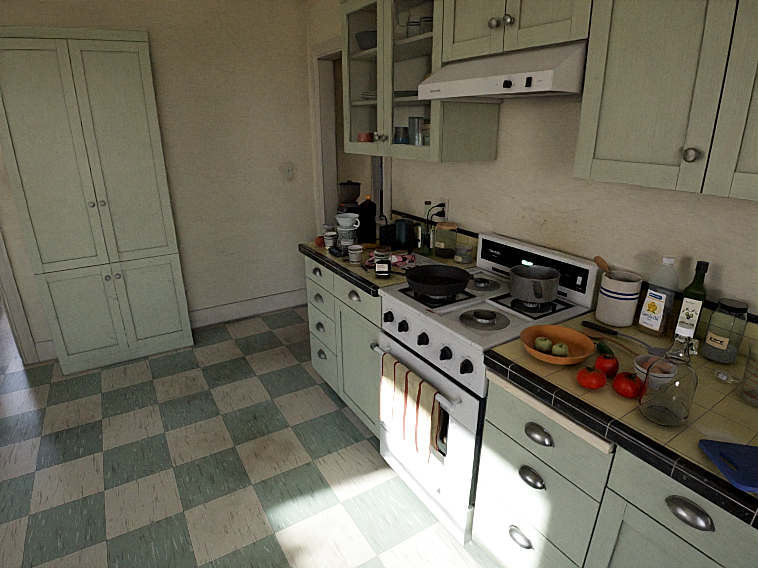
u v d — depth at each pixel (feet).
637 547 3.270
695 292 4.095
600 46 3.680
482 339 4.456
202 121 10.196
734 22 2.839
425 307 5.251
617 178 3.797
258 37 10.283
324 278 7.596
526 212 6.114
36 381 9.003
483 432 4.764
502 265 6.265
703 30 3.016
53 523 5.659
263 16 10.195
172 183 10.251
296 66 10.965
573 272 5.270
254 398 8.545
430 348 5.181
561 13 3.948
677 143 3.339
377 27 6.428
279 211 11.881
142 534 5.567
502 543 4.691
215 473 6.647
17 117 7.496
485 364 4.244
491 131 6.185
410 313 5.415
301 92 11.233
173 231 9.528
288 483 6.477
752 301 3.959
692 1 3.031
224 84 10.206
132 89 8.345
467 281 5.376
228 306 11.841
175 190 10.332
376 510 6.010
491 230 6.764
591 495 3.548
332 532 5.667
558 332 4.376
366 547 5.455
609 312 4.710
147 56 8.288
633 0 3.385
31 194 7.956
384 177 9.006
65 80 7.701
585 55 3.860
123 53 8.081
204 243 11.065
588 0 3.678
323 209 11.913
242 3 9.869
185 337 10.459
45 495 6.114
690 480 2.702
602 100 3.795
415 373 5.477
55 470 6.598
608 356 3.743
